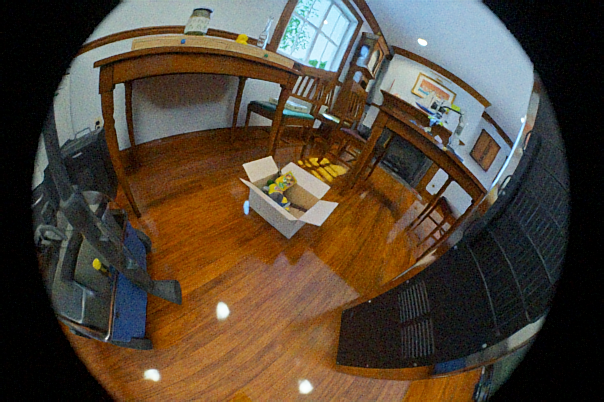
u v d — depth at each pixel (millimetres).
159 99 587
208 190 802
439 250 253
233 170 1018
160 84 517
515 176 74
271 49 889
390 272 789
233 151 1215
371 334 318
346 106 1145
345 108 1159
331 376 317
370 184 1664
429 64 1290
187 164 896
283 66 559
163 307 313
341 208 1106
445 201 992
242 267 569
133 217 466
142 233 355
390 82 1992
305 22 859
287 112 942
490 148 1258
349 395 246
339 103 2044
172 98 665
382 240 991
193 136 1005
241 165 1095
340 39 1271
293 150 1619
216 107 1005
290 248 720
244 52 407
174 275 419
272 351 360
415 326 219
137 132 586
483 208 158
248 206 826
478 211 171
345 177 1543
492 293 80
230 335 358
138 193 564
